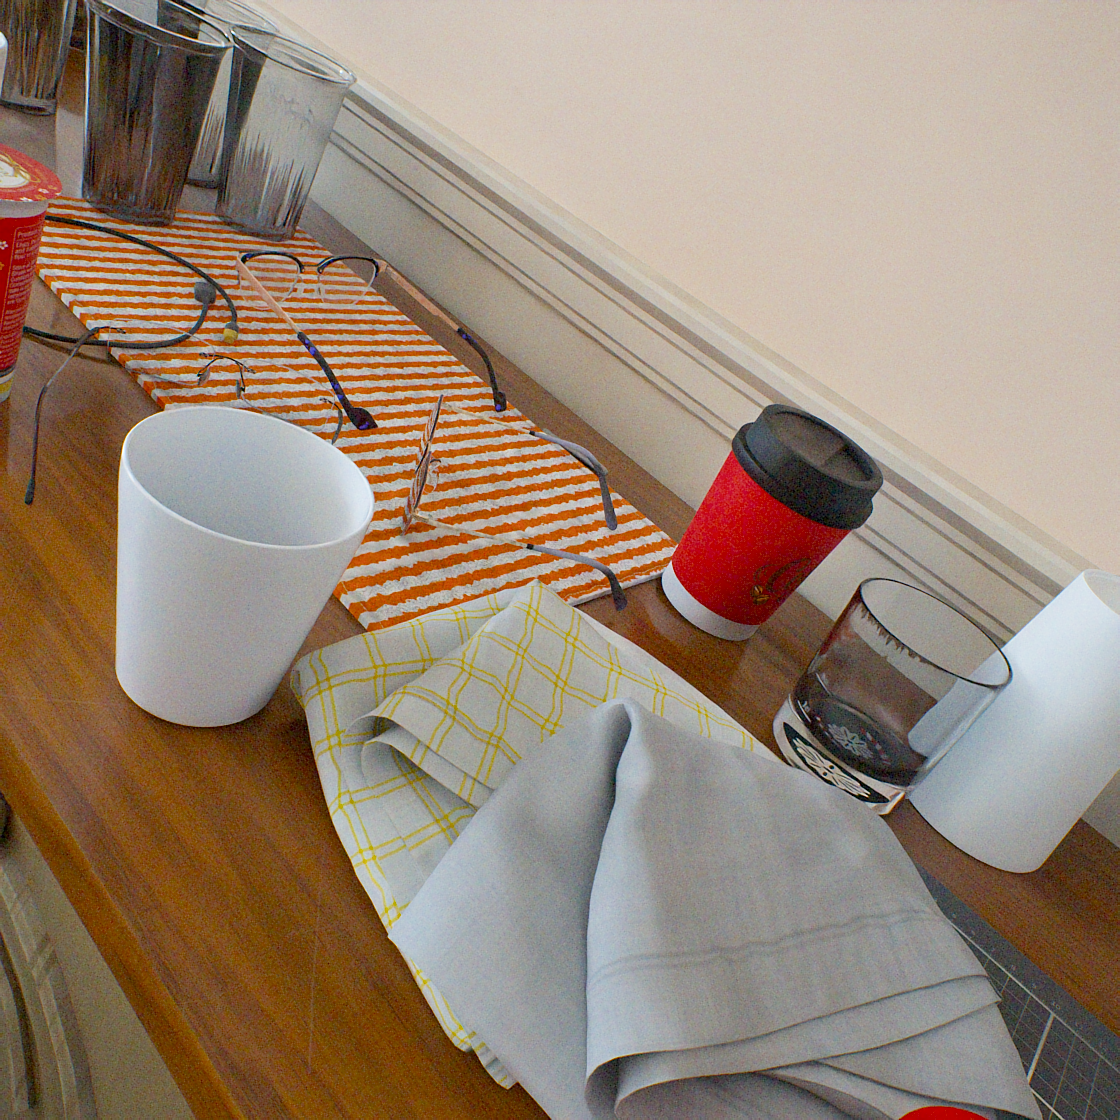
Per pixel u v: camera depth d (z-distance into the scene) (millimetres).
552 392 811
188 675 351
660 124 706
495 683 396
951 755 508
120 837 326
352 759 361
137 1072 394
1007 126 566
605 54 725
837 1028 338
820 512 515
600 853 338
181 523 309
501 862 328
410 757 357
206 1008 294
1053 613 483
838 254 639
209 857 333
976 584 605
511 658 408
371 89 845
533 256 782
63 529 433
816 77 630
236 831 345
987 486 605
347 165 922
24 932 431
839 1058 330
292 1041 296
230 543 311
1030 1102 355
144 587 332
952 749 508
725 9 661
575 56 742
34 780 331
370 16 871
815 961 354
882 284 625
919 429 625
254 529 399
